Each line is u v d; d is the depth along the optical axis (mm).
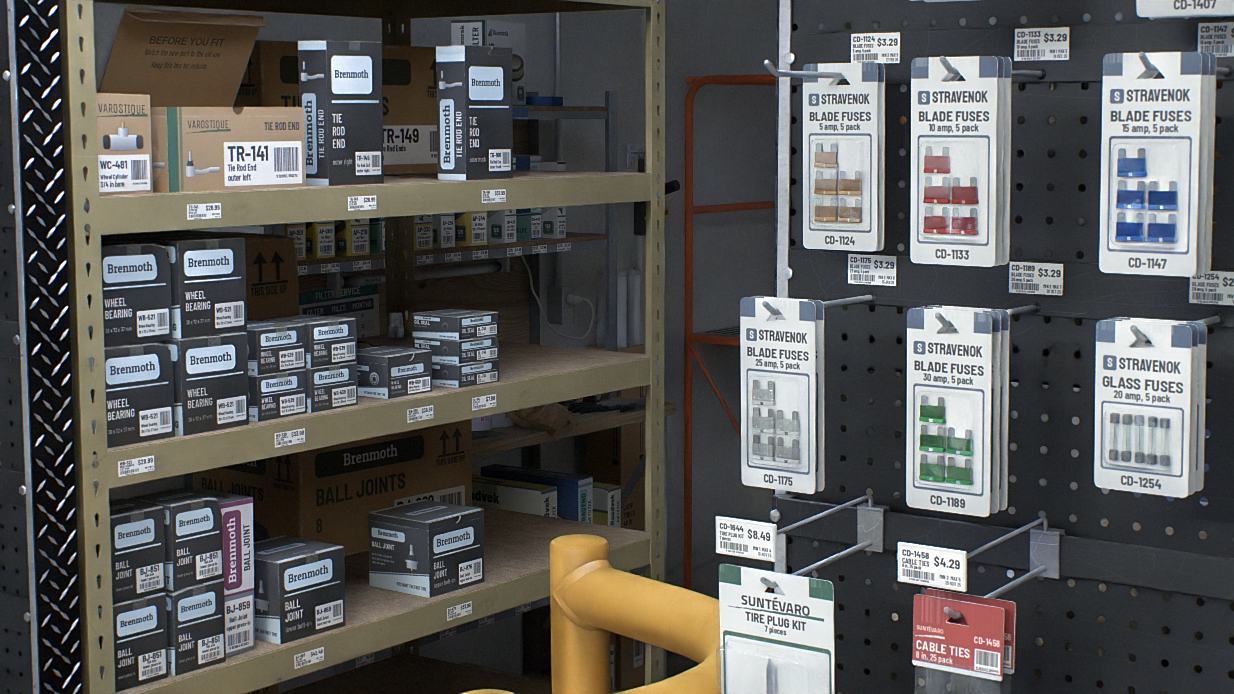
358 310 4690
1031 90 1474
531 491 4652
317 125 2659
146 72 2530
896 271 1553
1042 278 1478
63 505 2297
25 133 2218
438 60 2889
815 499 1625
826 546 1623
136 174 2391
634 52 5540
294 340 2624
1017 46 1472
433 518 2899
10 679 2329
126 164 2377
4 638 2328
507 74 2943
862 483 1596
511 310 5163
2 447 2294
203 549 2505
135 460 2385
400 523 2907
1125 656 1473
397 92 3147
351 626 2724
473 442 4379
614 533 3329
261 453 2556
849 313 1588
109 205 2328
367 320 4718
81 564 2339
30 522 2269
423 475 3284
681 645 2351
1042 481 5774
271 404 2595
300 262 4125
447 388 2892
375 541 2943
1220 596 1402
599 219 5461
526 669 5326
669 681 2022
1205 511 1424
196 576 2499
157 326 2424
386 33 3562
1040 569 1470
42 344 2257
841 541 1588
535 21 5171
